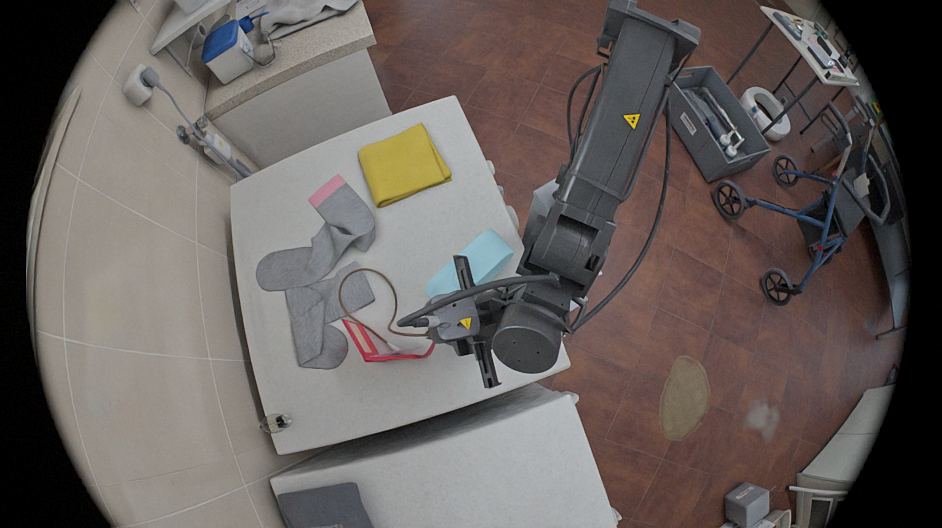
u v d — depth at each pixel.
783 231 1.441
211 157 0.711
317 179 0.669
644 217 1.501
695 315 1.372
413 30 1.897
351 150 0.682
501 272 0.600
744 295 1.376
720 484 1.155
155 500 0.273
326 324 0.592
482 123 1.669
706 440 1.224
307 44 0.752
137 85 0.406
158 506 0.271
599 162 0.283
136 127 0.449
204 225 0.659
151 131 0.500
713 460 1.193
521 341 0.305
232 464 0.484
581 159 0.287
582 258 0.305
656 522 1.143
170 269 0.511
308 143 1.030
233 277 0.728
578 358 1.363
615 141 0.274
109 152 0.369
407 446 0.573
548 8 1.909
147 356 0.391
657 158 1.577
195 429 0.436
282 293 0.612
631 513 1.170
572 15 1.883
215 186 0.739
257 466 0.549
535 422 0.538
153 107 0.506
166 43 0.483
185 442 0.399
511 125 1.658
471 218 0.628
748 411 1.233
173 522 0.280
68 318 0.240
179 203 0.579
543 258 0.319
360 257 0.621
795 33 0.849
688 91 1.608
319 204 0.650
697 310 1.377
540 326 0.297
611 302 1.413
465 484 0.516
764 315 1.342
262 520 0.475
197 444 0.424
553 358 0.303
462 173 0.652
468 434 0.539
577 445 0.523
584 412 1.306
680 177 1.545
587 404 1.313
